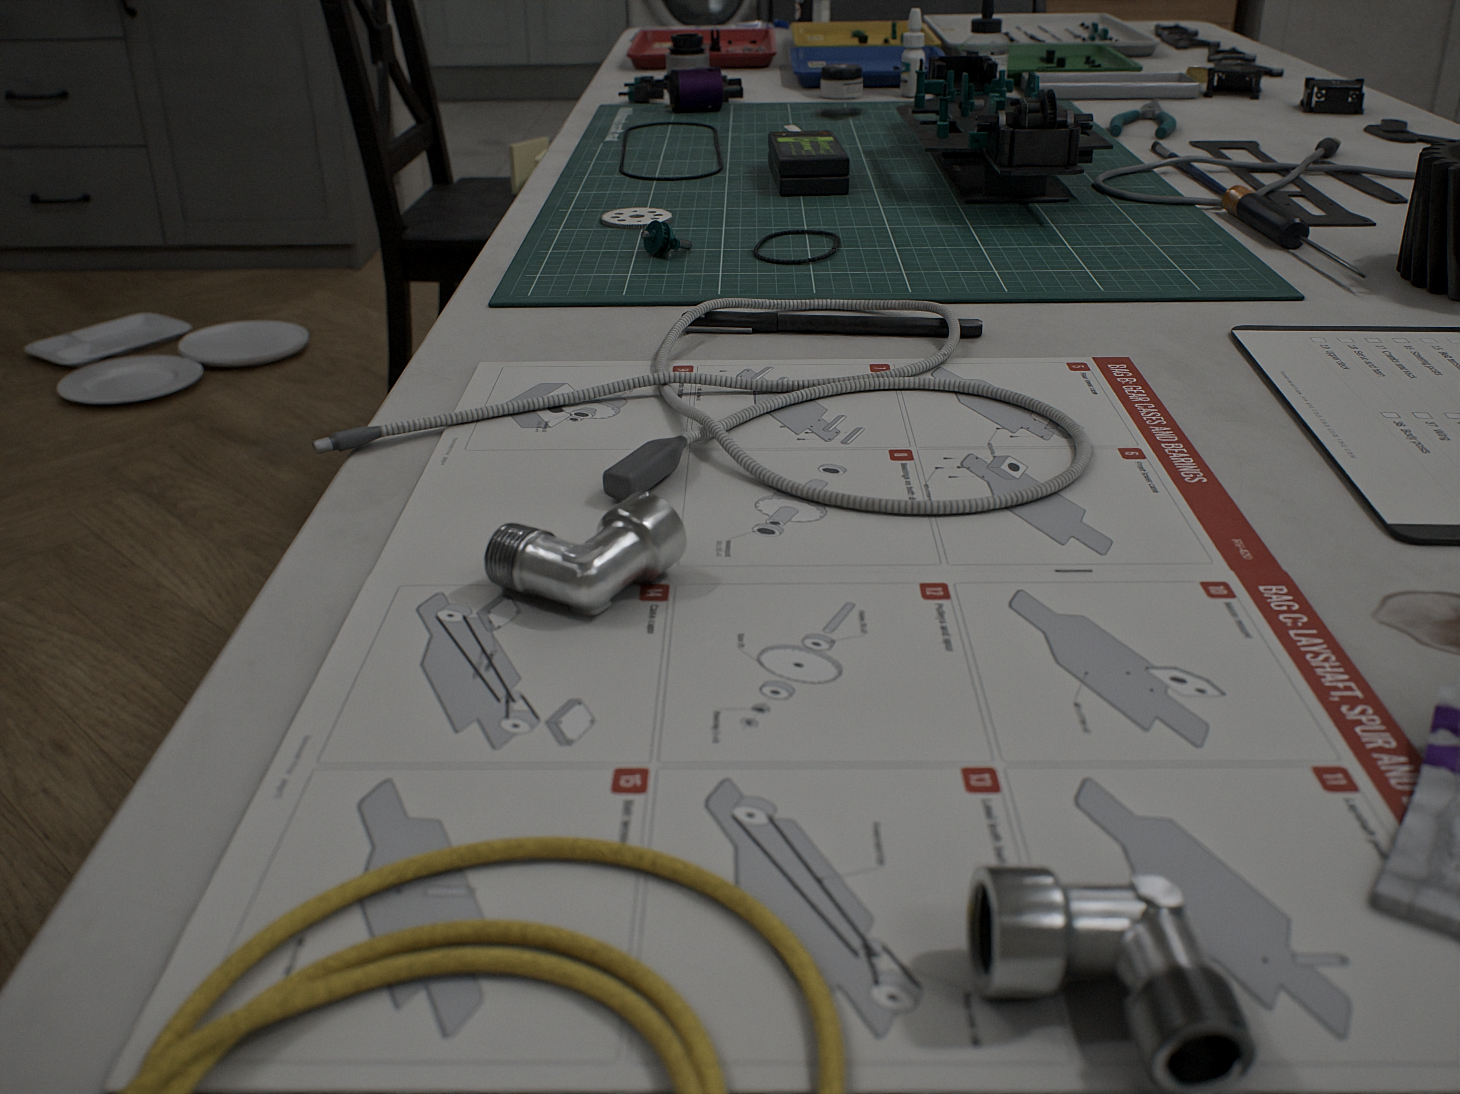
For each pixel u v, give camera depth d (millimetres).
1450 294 713
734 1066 272
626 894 317
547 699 389
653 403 594
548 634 421
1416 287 736
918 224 857
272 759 371
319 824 341
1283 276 758
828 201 914
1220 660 403
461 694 392
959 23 1718
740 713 382
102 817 1545
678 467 533
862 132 1124
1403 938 301
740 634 420
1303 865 323
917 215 877
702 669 402
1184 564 458
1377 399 584
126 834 343
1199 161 986
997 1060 273
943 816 341
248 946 297
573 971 289
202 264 3518
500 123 5295
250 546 2136
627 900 315
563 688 394
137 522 2217
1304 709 380
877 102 1249
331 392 2730
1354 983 290
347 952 295
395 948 298
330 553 478
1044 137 830
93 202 3420
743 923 308
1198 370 628
